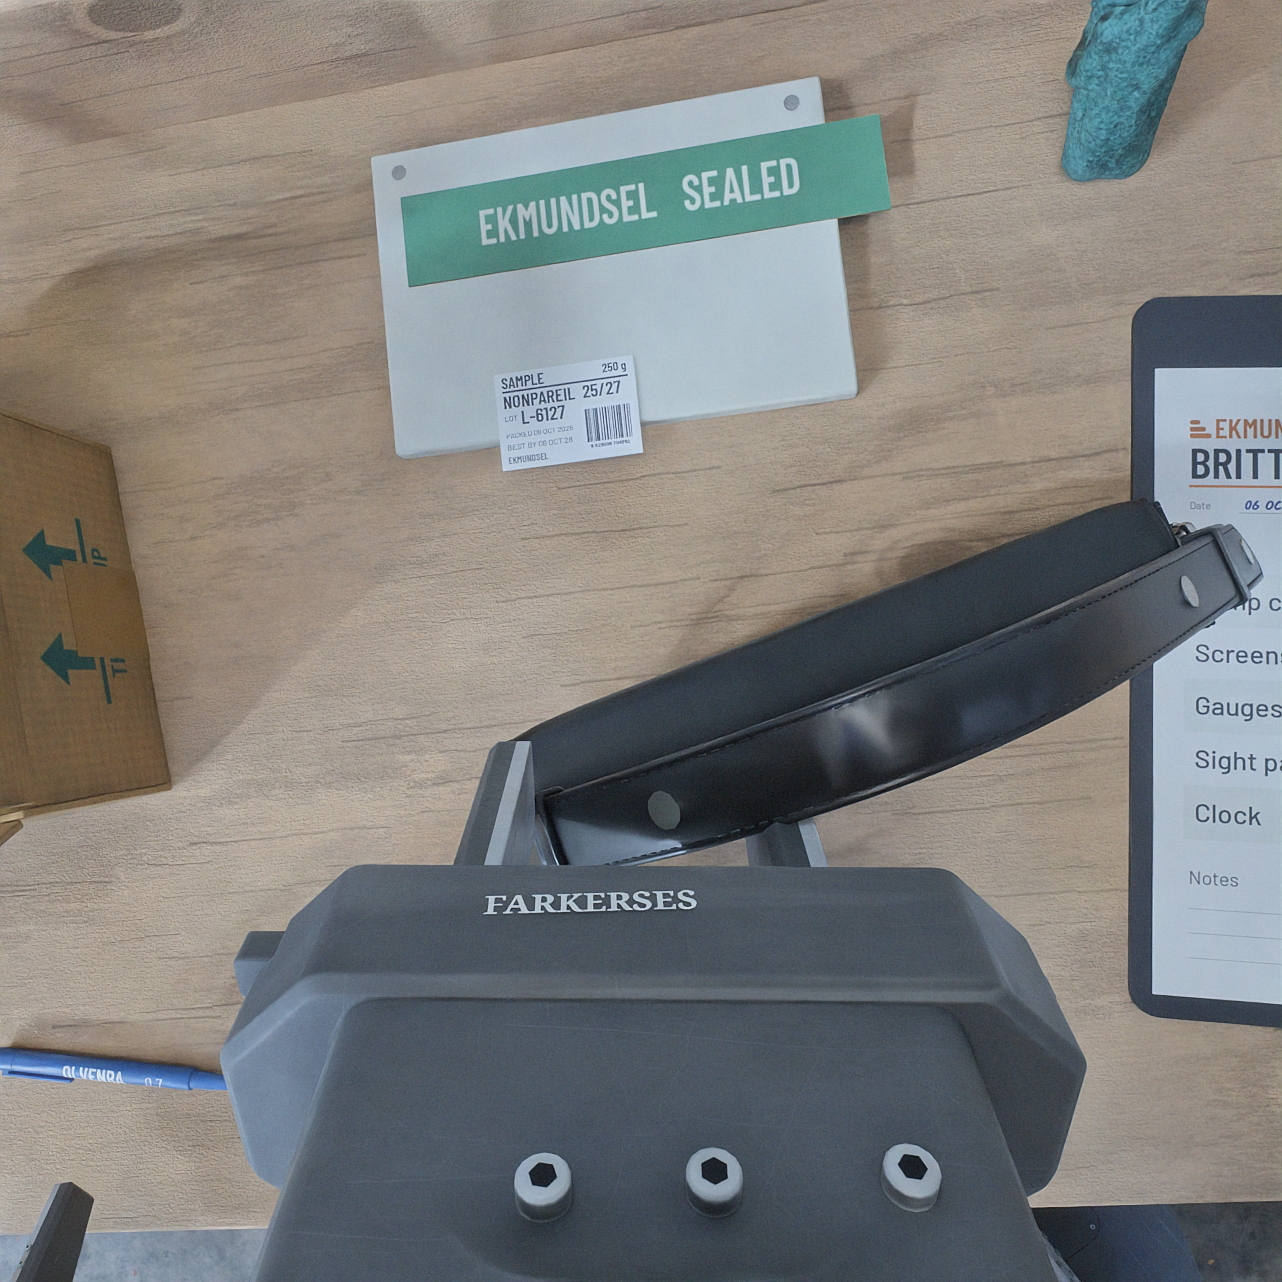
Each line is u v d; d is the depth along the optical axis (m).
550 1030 0.122
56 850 0.513
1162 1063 0.431
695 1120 0.111
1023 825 0.446
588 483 0.485
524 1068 0.117
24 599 0.432
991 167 0.467
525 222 0.485
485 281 0.487
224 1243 1.462
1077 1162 0.433
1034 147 0.465
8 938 0.513
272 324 0.515
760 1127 0.110
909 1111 0.111
